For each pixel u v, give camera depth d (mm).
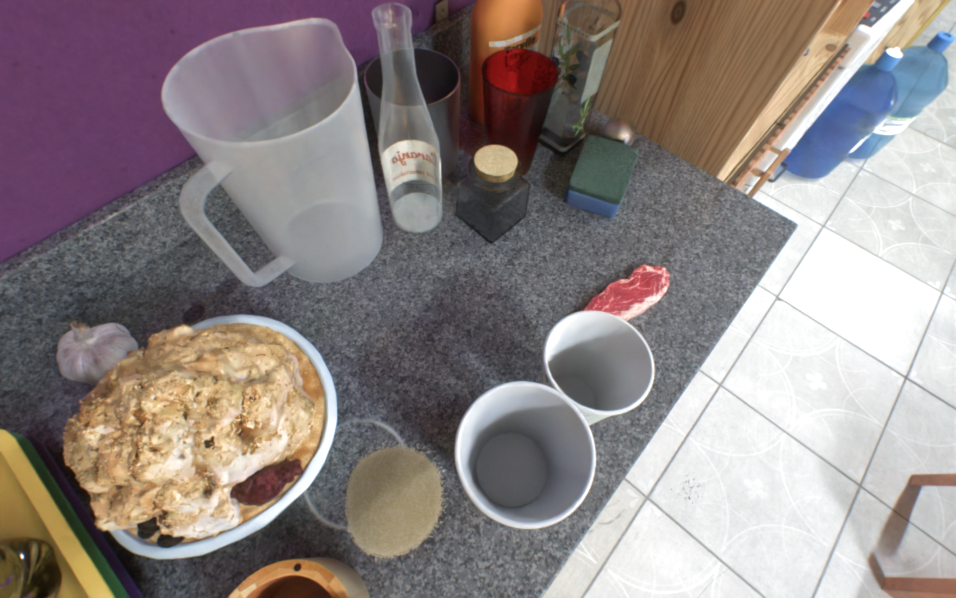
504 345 432
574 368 402
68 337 376
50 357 407
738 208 532
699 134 587
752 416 1386
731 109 539
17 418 380
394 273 467
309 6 441
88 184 390
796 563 1192
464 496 364
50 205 378
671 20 520
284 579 308
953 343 1543
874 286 1649
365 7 489
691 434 1350
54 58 324
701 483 1282
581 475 283
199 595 324
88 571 289
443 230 498
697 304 464
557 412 309
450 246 487
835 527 1240
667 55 549
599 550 1188
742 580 1169
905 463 1335
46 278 393
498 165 433
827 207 1834
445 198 521
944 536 1241
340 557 340
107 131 377
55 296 408
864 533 1236
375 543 341
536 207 520
